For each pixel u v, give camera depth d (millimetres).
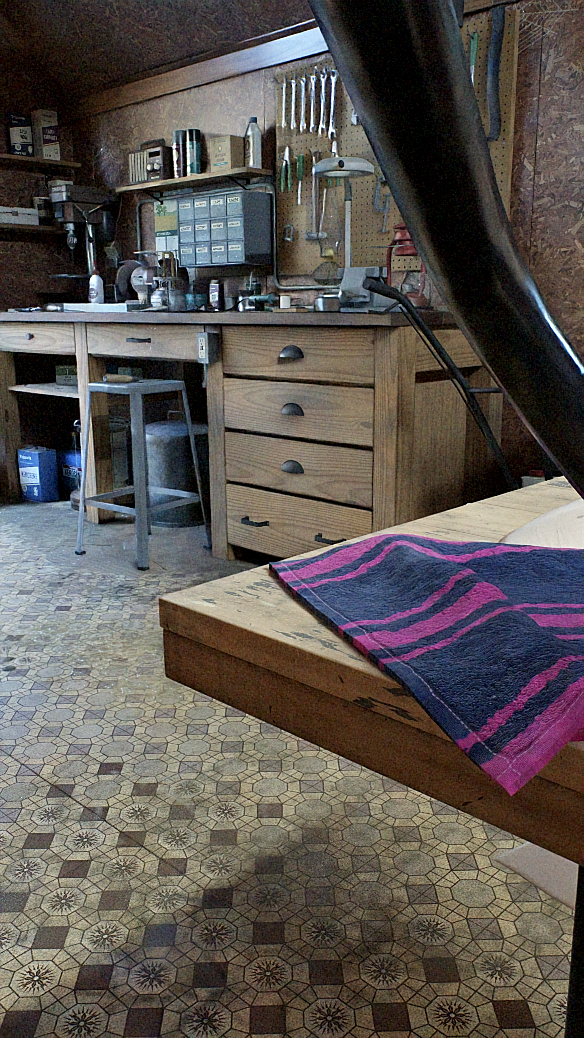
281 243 3525
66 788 1720
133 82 3980
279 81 3378
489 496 3020
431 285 3101
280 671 443
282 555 3018
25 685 2190
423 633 430
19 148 4115
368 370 2607
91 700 2103
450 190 174
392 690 392
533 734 334
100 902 1391
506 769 328
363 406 2646
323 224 3357
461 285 207
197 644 490
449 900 1389
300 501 2908
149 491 3723
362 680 404
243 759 1825
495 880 1436
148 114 3979
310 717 435
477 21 2772
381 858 1495
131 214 4196
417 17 136
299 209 3426
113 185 4251
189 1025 1152
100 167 4296
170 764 1807
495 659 379
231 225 3512
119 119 4128
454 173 170
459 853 1507
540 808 350
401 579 489
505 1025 1148
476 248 195
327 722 427
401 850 1517
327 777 1753
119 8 3643
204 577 3046
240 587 522
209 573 3091
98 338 3541
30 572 3119
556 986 1213
